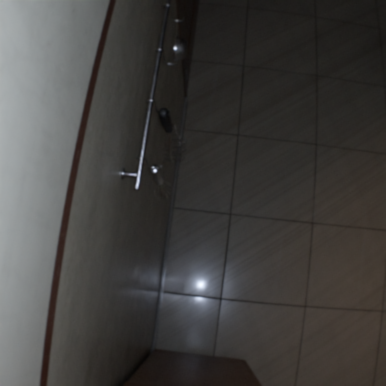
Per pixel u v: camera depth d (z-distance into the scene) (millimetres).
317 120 2125
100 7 577
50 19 415
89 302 710
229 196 2054
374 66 2188
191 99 2183
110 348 921
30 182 428
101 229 750
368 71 2182
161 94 1295
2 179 364
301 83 2179
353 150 2078
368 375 1809
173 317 1932
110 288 870
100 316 800
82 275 655
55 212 512
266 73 2201
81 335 673
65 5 448
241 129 2132
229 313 1924
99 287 774
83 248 648
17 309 417
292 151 2092
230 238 2006
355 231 1981
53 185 496
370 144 2081
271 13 2294
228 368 1527
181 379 1244
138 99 949
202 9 2319
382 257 1943
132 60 836
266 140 2112
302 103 2151
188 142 2129
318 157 2078
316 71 2193
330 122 2120
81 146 586
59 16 437
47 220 487
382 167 2049
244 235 2006
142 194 1157
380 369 1812
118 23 688
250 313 1919
